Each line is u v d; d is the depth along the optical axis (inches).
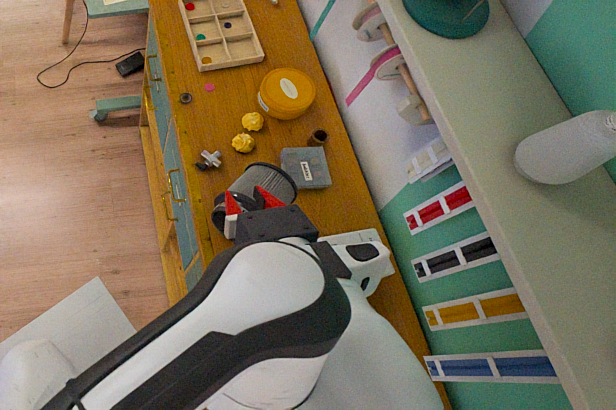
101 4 60.83
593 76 22.60
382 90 38.70
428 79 25.21
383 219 40.58
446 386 35.18
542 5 24.66
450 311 30.51
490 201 22.21
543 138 21.19
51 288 75.21
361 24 34.54
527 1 25.45
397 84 36.76
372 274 17.12
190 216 45.11
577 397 18.91
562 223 21.55
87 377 11.10
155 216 74.80
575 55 23.31
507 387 29.68
